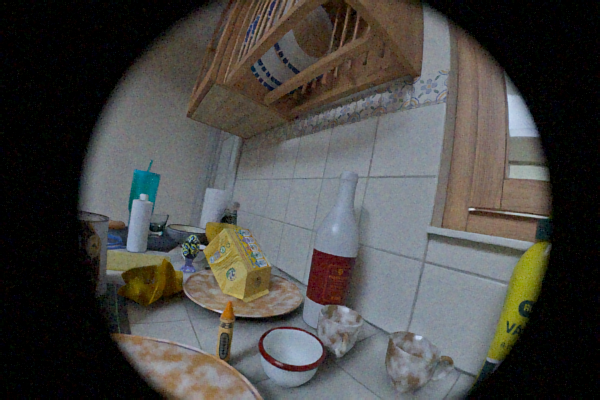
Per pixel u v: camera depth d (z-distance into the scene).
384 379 0.245
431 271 0.335
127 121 1.471
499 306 0.254
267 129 0.878
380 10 0.293
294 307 0.368
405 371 0.214
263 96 0.638
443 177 0.368
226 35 0.551
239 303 0.373
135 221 0.505
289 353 0.259
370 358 0.289
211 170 1.867
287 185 0.704
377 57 0.486
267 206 0.787
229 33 0.555
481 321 0.268
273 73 0.548
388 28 0.311
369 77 0.454
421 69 0.399
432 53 0.385
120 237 0.571
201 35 1.571
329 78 0.619
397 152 0.416
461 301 0.294
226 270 0.400
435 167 0.355
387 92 0.451
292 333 0.265
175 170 1.780
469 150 0.363
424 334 0.325
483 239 0.270
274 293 0.454
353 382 0.234
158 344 0.186
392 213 0.405
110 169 1.442
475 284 0.284
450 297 0.307
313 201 0.589
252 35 0.482
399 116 0.422
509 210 0.291
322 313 0.307
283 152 0.757
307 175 0.629
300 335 0.264
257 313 0.325
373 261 0.421
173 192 1.792
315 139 0.626
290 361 0.252
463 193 0.364
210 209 0.868
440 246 0.331
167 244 0.665
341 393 0.213
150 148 1.624
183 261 0.544
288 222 0.667
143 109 1.536
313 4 0.280
